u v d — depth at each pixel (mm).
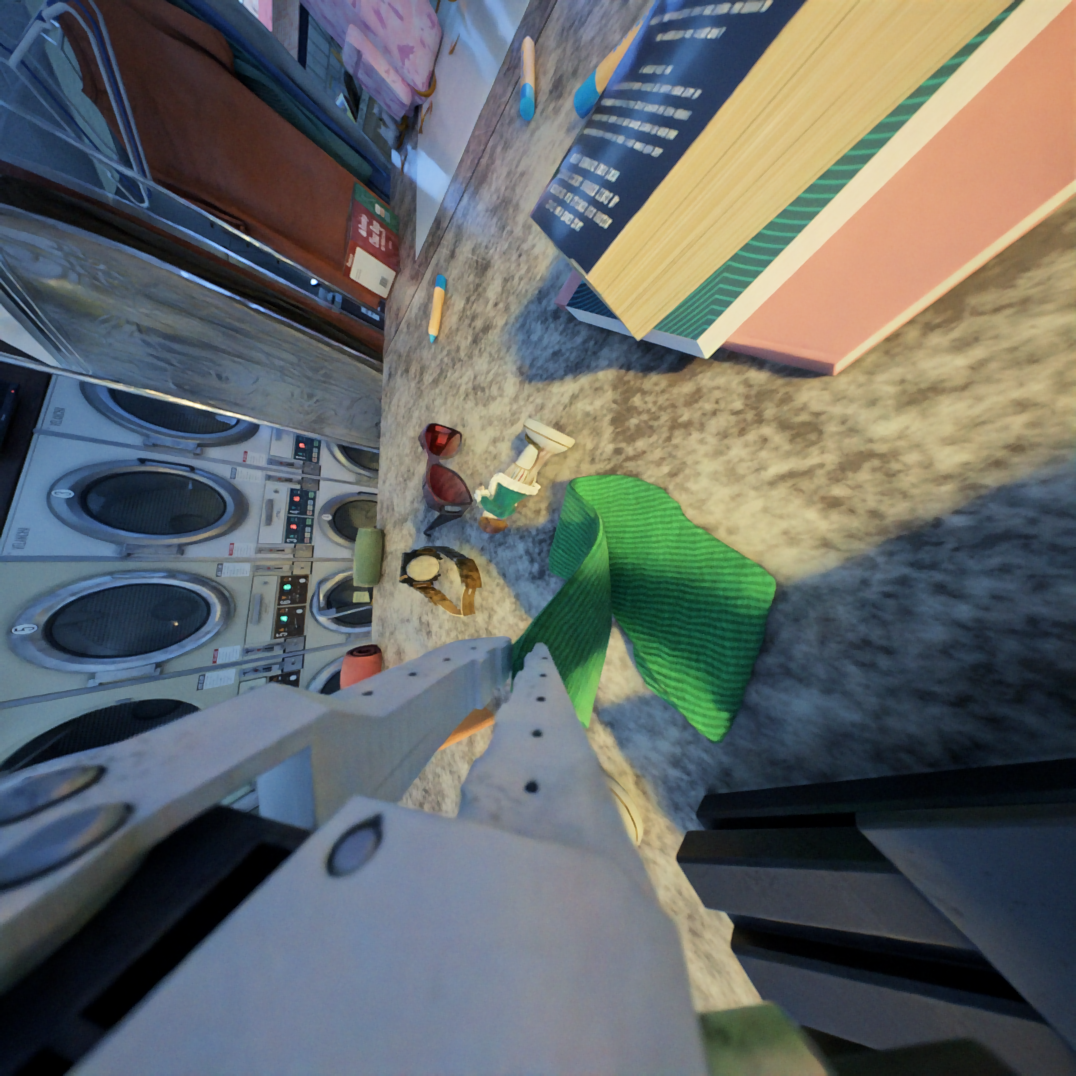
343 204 930
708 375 140
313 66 1937
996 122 81
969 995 58
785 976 76
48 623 1218
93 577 1320
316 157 821
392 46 533
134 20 615
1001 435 81
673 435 151
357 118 1979
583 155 120
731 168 90
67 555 1298
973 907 55
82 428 1389
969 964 61
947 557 86
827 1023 70
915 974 63
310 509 1965
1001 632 79
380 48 541
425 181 557
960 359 87
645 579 149
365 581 515
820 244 106
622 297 121
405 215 664
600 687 170
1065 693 72
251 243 830
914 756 87
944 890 57
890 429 96
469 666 72
